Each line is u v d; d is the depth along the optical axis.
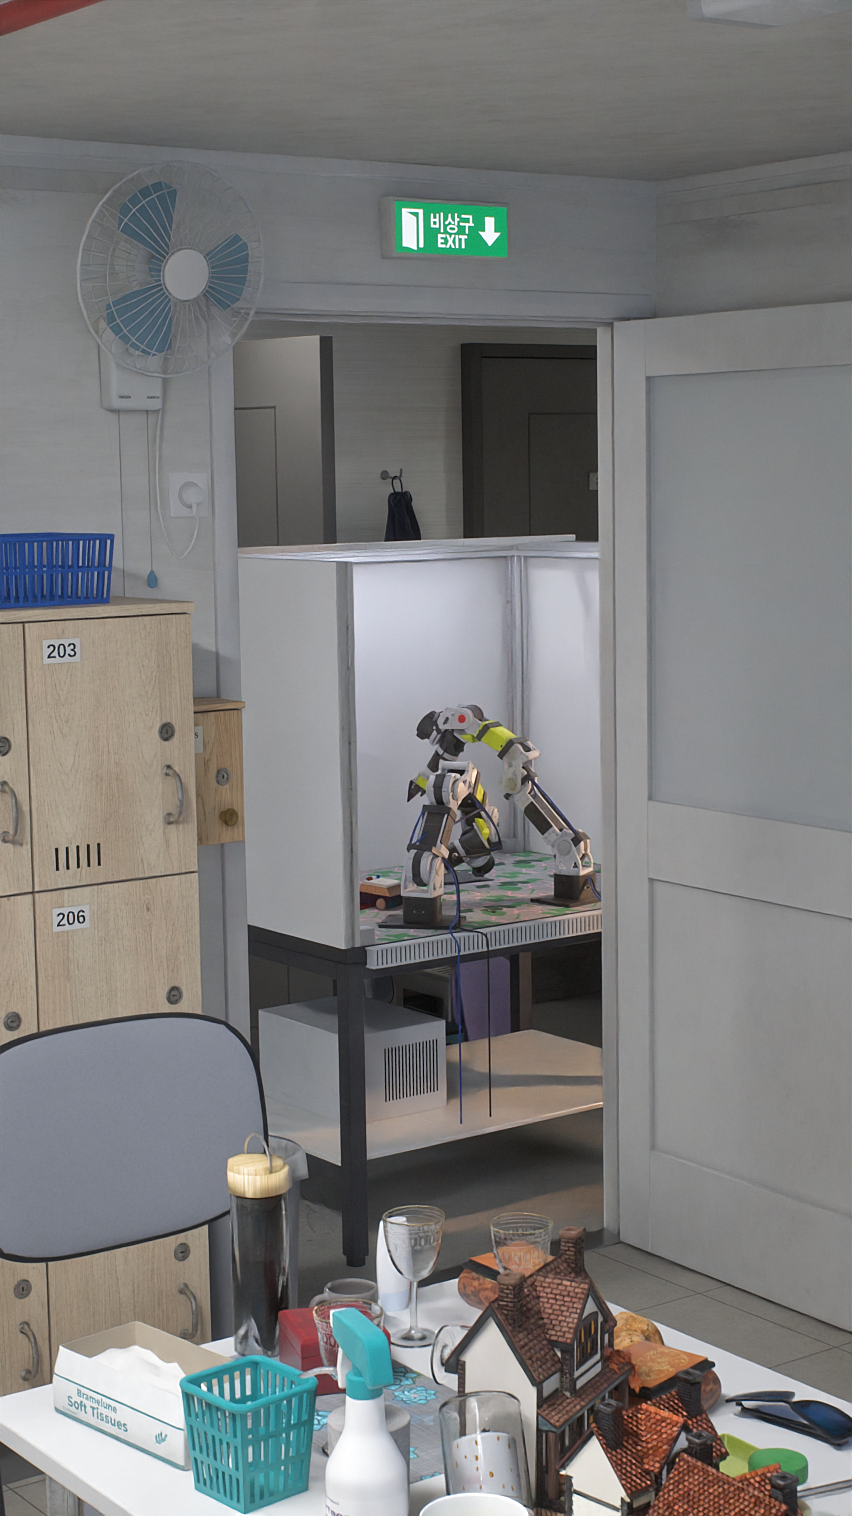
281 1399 2.350
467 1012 7.265
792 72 3.783
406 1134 5.512
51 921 4.102
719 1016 5.116
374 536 7.364
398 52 3.539
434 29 3.357
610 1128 5.485
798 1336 4.850
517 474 7.601
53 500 4.457
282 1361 2.717
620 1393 2.464
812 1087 4.898
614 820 5.382
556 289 5.098
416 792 5.825
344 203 4.770
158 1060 3.199
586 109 4.144
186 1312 4.331
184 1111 3.210
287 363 6.136
